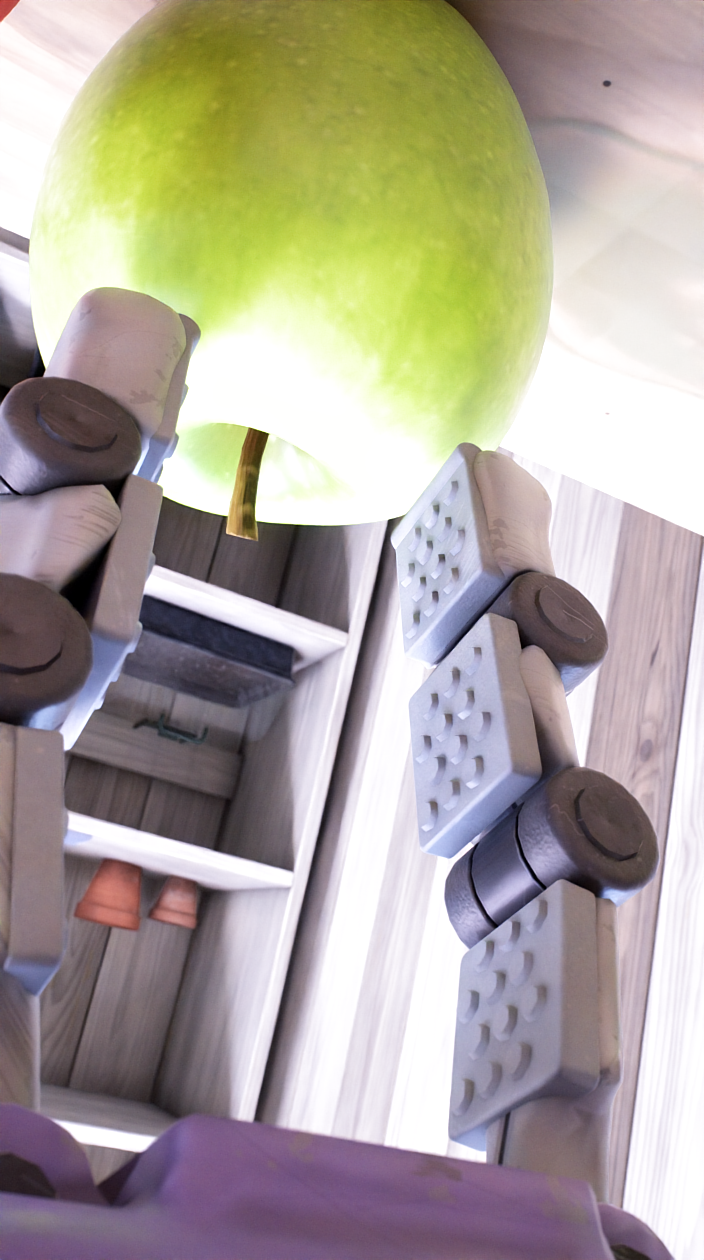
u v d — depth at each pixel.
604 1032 0.090
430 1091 1.186
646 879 0.102
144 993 1.868
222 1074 1.584
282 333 0.135
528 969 0.096
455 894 0.112
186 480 0.167
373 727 1.660
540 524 0.132
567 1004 0.090
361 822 1.582
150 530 0.100
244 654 1.705
